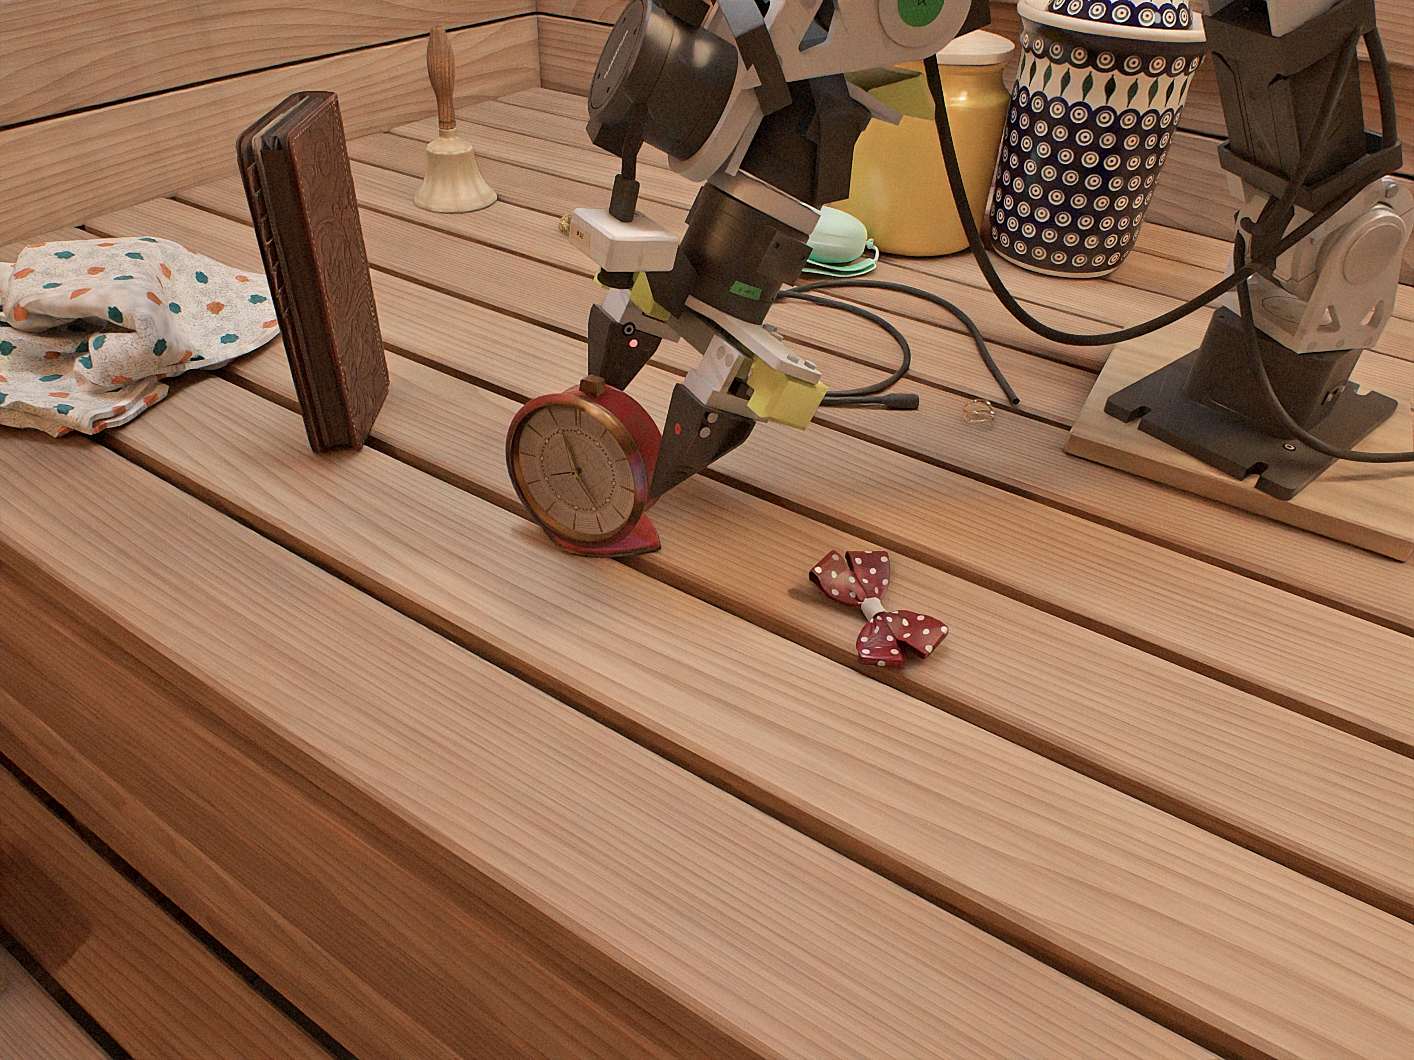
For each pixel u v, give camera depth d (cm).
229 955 121.5
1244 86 48.3
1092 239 80.2
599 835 37.2
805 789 39.4
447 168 88.7
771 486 56.6
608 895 35.2
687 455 44.1
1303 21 43.2
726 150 40.1
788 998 32.4
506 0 119.8
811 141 41.4
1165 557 52.8
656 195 96.2
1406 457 56.5
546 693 45.3
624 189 40.2
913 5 37.3
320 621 45.9
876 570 49.0
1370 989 33.3
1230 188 55.4
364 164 100.5
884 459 59.4
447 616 46.8
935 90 45.5
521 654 44.9
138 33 83.7
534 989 38.5
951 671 45.1
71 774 73.5
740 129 39.6
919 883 37.2
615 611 47.4
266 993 117.9
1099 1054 31.2
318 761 39.7
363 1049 66.5
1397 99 81.7
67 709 60.9
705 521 53.5
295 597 47.1
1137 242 92.2
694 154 41.1
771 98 38.4
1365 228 50.5
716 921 34.5
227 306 68.0
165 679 48.2
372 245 82.9
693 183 99.7
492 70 122.2
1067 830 38.3
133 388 59.7
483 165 101.6
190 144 91.7
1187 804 39.9
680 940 33.9
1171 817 38.9
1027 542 53.3
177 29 86.5
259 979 119.2
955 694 44.1
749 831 37.6
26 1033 71.0
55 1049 70.3
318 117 49.1
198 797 54.2
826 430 61.8
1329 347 55.5
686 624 46.9
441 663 44.1
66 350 60.1
